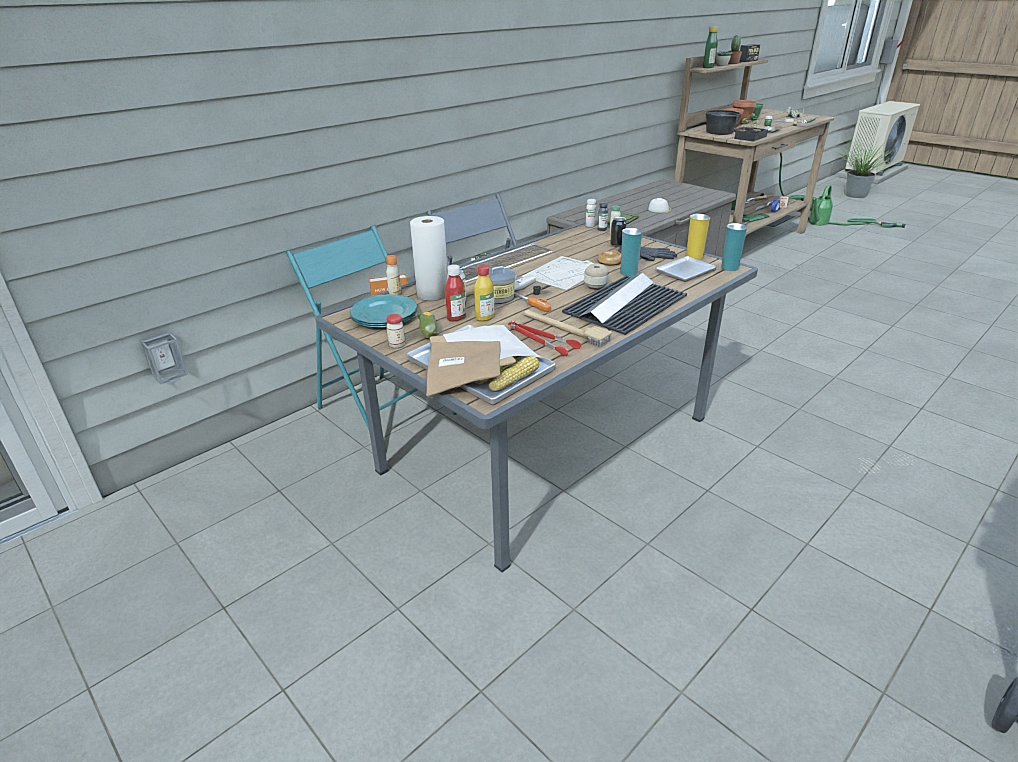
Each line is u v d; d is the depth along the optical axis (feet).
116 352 7.828
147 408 8.355
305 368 9.803
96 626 6.648
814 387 10.363
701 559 7.312
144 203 7.452
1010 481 8.363
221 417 9.126
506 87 10.522
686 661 6.216
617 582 7.049
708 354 9.008
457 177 10.523
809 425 9.481
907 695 5.884
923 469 8.594
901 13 20.511
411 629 6.570
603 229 9.833
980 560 7.236
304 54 8.090
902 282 13.897
